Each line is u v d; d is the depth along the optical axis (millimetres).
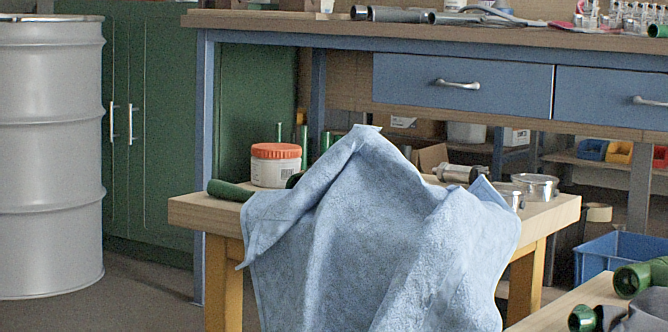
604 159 4790
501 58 2299
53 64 2873
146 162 3312
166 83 3215
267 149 1350
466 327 1036
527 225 1213
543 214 1257
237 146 3217
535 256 1363
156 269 3336
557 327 1103
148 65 3252
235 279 1286
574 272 2428
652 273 1212
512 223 1166
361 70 3318
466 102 2368
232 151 3198
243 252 1245
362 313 1117
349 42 2535
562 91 2224
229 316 1284
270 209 1158
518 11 2969
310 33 2601
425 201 1092
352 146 1135
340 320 1134
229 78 3138
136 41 3271
